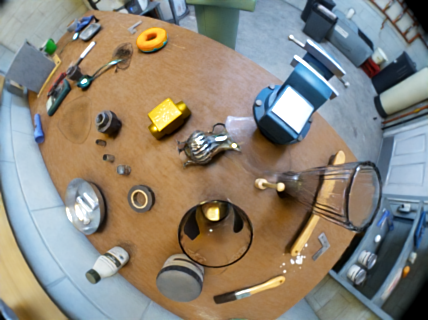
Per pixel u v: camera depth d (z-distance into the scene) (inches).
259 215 11.44
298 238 9.75
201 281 9.12
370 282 14.32
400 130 27.45
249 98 12.45
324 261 10.19
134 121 13.10
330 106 45.13
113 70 14.13
